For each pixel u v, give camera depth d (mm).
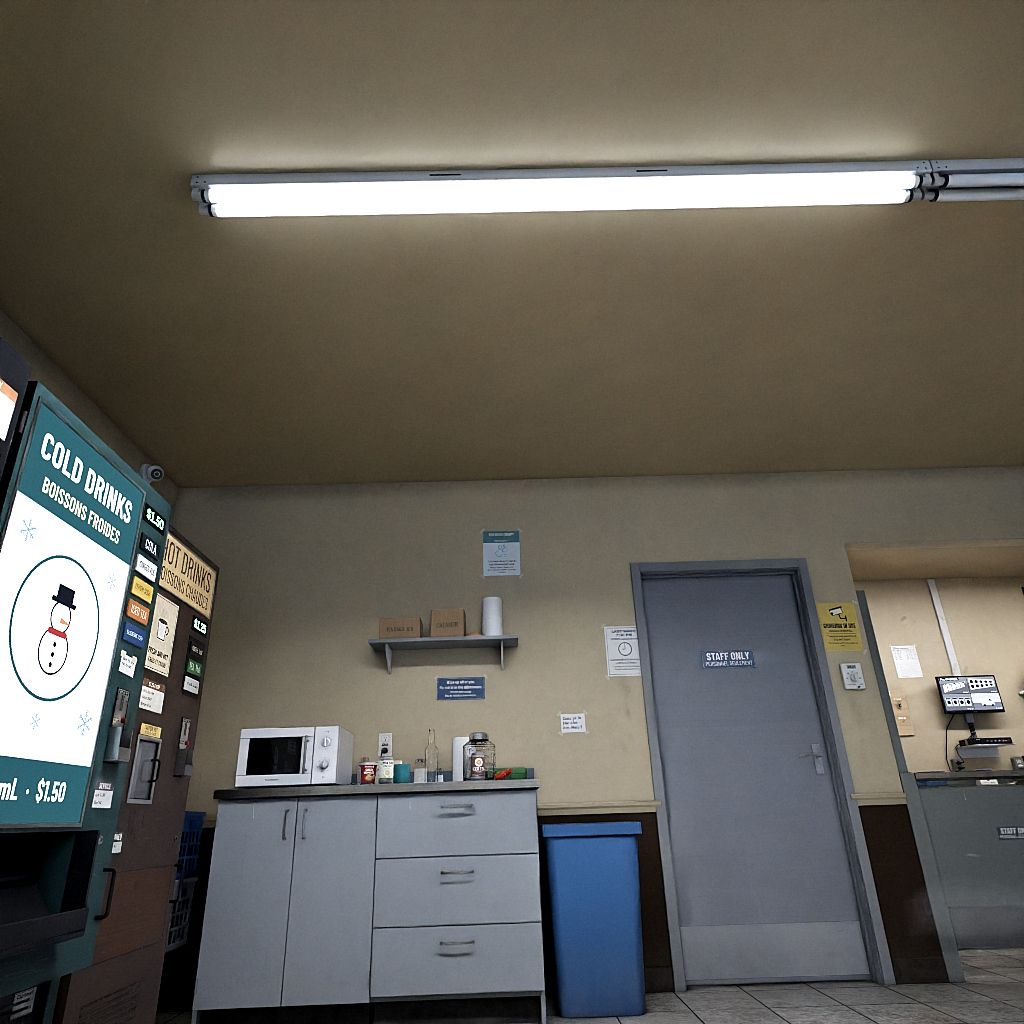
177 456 3973
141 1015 2411
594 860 3138
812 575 4136
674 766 3788
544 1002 2874
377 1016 2895
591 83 2034
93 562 2049
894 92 2092
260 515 4272
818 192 2342
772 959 3440
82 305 2820
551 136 2187
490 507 4300
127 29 1862
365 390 3428
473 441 3920
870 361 3340
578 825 3177
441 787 3152
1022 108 2156
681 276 2772
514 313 2942
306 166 2259
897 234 2607
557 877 3113
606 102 2090
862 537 4233
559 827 3173
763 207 2470
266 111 2083
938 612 6399
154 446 3862
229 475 4205
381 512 4284
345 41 1905
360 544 4201
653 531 4242
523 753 3737
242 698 3844
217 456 3987
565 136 2189
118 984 2274
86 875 1894
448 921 2970
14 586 1716
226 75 1981
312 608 4044
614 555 4180
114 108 2062
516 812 3137
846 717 3818
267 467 4127
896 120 2177
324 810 3137
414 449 3983
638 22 1884
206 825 3585
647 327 3054
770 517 4282
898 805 3645
